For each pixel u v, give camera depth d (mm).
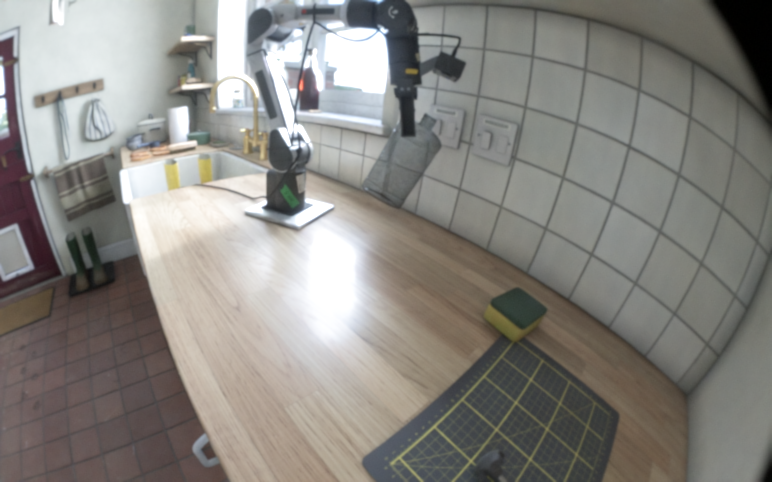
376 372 304
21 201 1460
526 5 266
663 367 253
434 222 653
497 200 502
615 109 240
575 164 344
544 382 279
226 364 303
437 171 598
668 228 222
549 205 413
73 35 1064
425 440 234
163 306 373
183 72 1706
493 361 311
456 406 263
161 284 413
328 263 481
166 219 614
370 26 371
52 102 1237
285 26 427
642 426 194
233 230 570
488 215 530
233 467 212
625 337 327
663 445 157
